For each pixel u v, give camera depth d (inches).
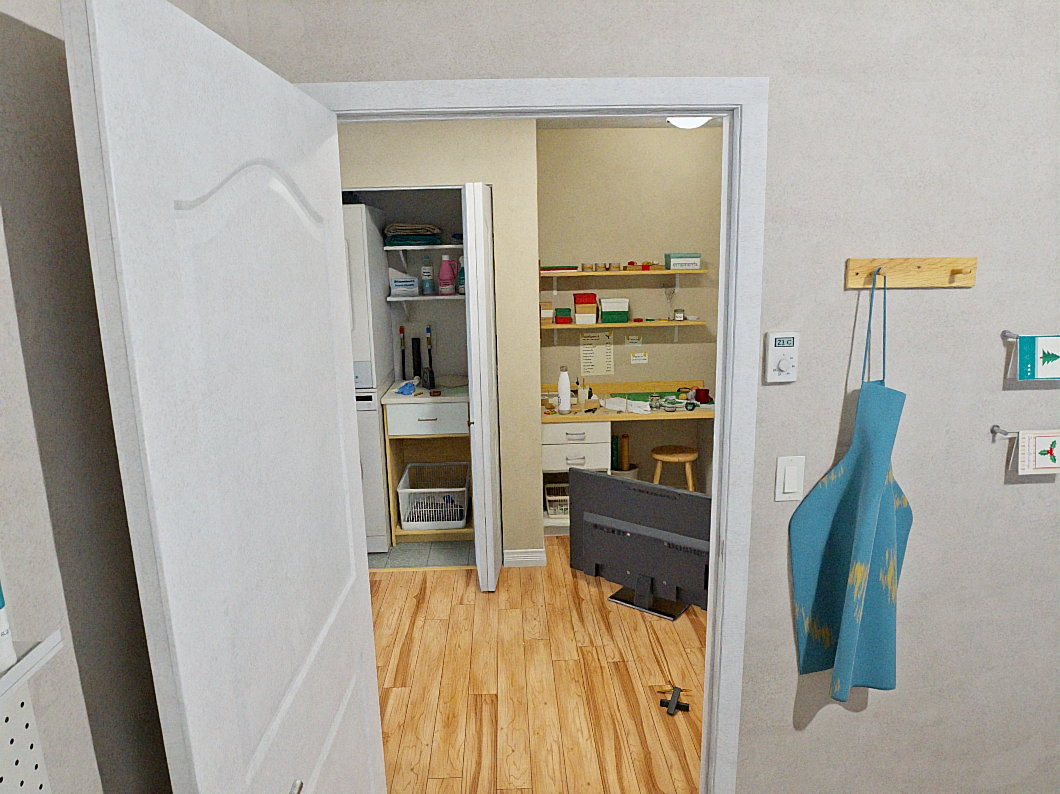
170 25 32.65
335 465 60.27
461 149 139.00
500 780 93.65
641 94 62.58
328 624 57.20
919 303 67.85
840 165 64.92
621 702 109.40
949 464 71.39
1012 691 77.30
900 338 68.50
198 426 35.18
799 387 69.15
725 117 66.15
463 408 162.19
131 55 29.33
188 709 33.21
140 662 40.22
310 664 51.90
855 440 67.82
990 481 71.95
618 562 140.77
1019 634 75.82
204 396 36.22
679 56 62.50
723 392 70.52
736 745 76.57
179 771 33.71
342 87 61.46
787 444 70.31
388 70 61.89
